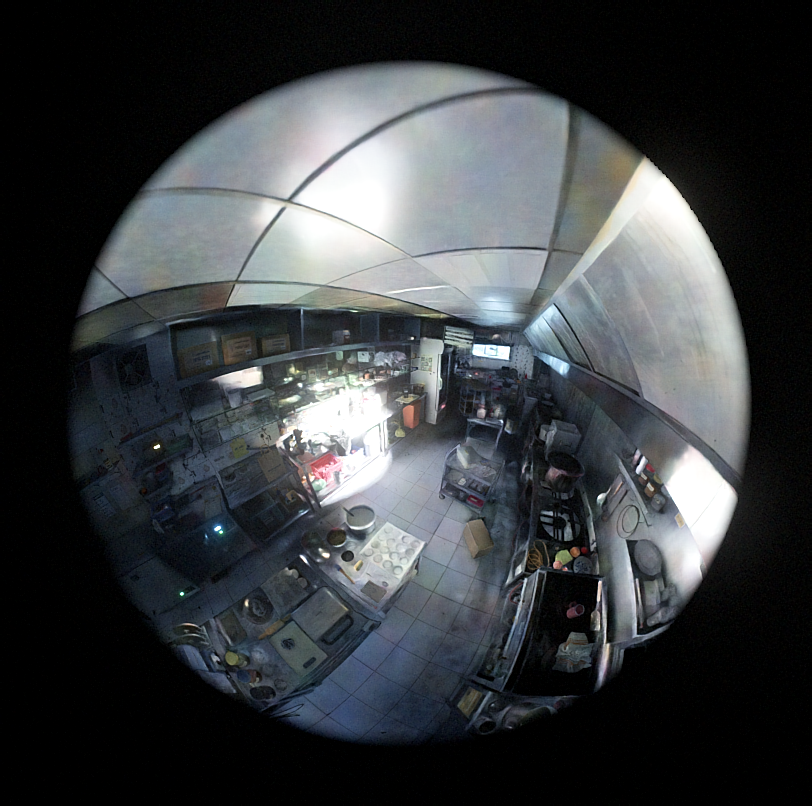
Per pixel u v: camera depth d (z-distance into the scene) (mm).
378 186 240
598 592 416
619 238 145
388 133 92
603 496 1041
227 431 1433
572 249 344
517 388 6365
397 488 2716
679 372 150
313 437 2444
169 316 530
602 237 196
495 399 5991
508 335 5645
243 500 1251
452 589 1272
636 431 441
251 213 209
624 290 255
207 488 1222
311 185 195
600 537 858
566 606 470
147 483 531
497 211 295
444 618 983
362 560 1024
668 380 209
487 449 3654
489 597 1122
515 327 4102
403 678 422
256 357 1478
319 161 132
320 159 127
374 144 115
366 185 232
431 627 905
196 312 740
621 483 829
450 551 1712
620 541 589
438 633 842
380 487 2724
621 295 283
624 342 407
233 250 330
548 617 457
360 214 352
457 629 859
